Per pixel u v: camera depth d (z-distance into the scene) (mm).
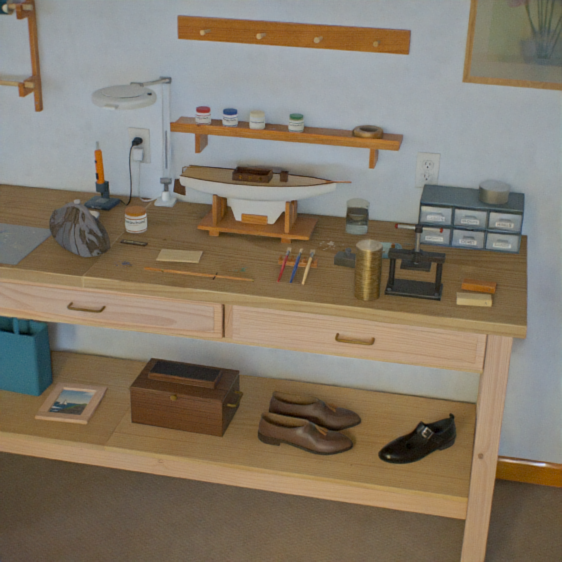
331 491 3045
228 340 2869
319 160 3223
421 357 2746
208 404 3168
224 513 3348
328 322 2759
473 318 2652
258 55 3125
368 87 3096
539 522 3340
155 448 3146
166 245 3032
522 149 3077
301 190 3016
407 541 3242
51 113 3347
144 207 3302
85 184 3428
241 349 3566
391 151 3163
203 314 2829
